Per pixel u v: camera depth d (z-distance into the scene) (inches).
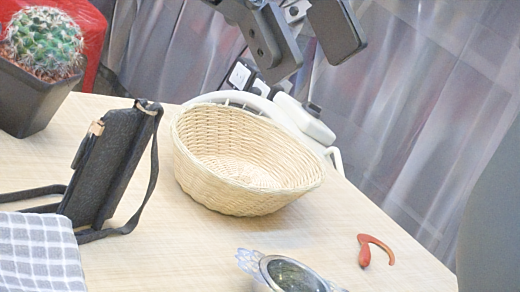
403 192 134.74
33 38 29.31
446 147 130.06
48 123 32.15
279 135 39.04
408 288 35.36
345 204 40.40
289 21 74.87
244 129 38.67
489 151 85.65
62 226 21.13
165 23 164.28
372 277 34.61
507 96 123.83
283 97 63.73
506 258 21.06
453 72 130.01
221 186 31.60
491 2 126.42
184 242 29.70
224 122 37.78
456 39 86.12
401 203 92.38
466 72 128.52
